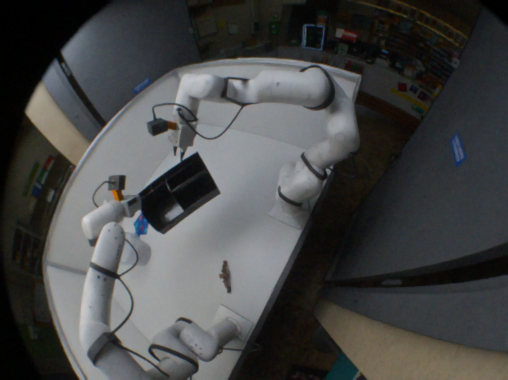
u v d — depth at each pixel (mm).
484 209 183
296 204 570
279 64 532
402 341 306
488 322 102
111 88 318
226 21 1490
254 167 975
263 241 830
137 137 692
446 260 263
